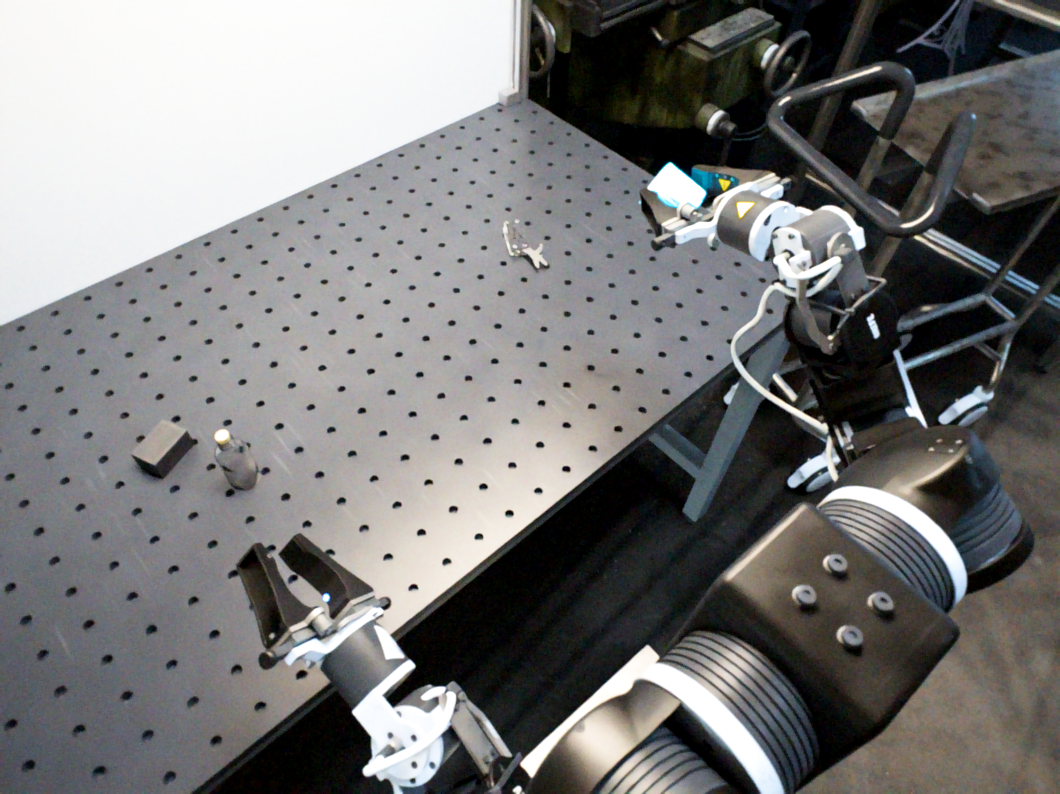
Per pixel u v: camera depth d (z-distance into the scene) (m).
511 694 1.546
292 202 1.271
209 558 0.854
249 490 0.912
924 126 1.304
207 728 0.739
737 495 1.864
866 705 0.367
